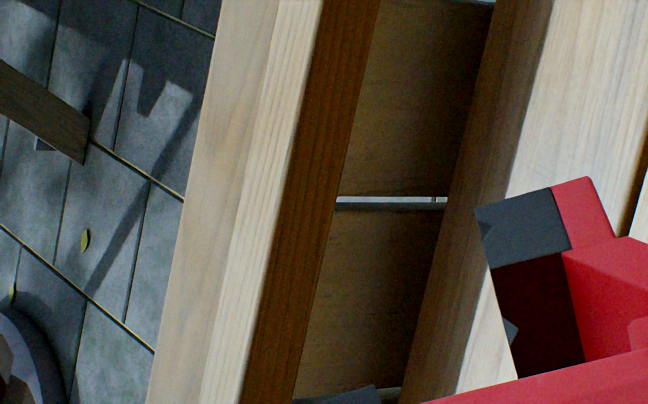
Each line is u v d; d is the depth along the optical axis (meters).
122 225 2.774
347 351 0.874
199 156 0.816
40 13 3.038
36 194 3.055
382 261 0.866
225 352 0.796
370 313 0.875
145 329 2.710
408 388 0.843
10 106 2.750
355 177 0.830
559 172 0.750
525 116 0.769
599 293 0.157
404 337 0.900
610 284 0.154
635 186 0.716
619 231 0.721
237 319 0.787
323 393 0.875
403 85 0.828
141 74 2.721
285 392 0.806
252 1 0.775
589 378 0.126
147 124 2.704
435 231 0.885
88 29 2.876
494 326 0.788
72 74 2.927
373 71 0.811
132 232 2.745
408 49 0.821
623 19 0.717
